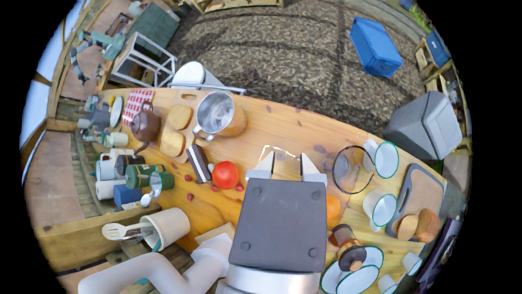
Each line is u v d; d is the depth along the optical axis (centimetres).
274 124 41.7
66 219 22.1
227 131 37.3
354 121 107.3
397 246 24.7
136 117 46.9
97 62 106.4
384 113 95.1
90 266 16.5
